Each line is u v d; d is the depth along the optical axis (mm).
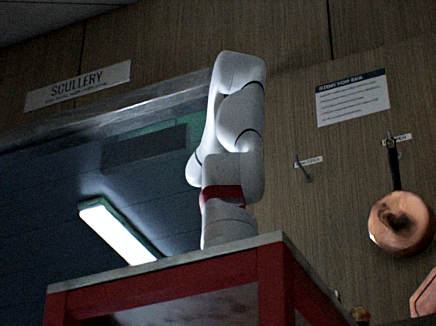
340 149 2572
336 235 2422
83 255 4564
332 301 1376
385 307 2246
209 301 1377
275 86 2806
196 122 3730
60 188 4106
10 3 3360
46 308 1349
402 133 2513
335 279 2349
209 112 2067
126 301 1307
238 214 1552
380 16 2810
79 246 4496
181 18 3193
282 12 3000
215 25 3100
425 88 2564
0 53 3535
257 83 1901
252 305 1386
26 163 3960
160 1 3294
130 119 3075
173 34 3164
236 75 1964
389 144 2511
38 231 4393
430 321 1681
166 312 1406
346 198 2473
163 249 4509
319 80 2745
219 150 2132
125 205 4208
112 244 4353
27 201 4191
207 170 1607
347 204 2461
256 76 1938
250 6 3080
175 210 4236
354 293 2304
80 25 3415
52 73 3326
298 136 2661
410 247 2224
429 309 1853
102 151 3705
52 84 3285
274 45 2931
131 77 3131
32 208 4237
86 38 3355
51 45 3422
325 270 2377
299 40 2897
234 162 1611
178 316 1417
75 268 4667
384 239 2253
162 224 4331
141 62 3153
